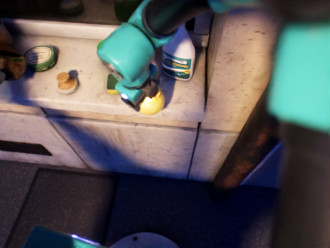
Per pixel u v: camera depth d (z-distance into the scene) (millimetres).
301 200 121
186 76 729
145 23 361
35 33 872
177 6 274
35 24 836
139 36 387
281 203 138
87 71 776
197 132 953
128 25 391
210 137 902
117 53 376
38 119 935
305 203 119
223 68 601
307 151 110
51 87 738
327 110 92
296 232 125
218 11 242
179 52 658
